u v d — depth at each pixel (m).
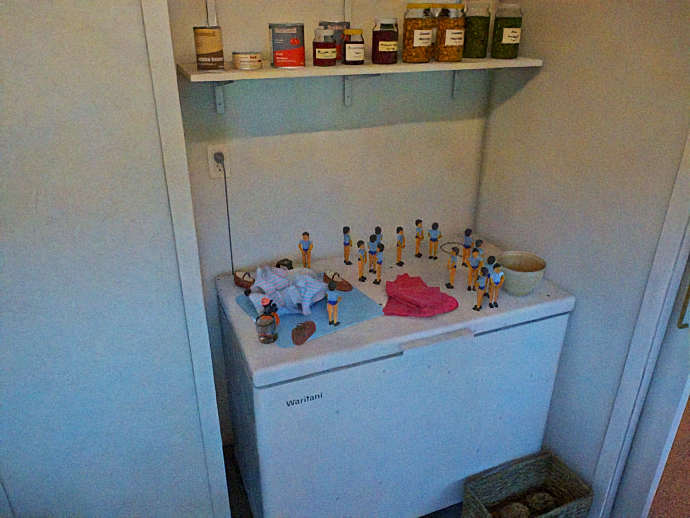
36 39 1.051
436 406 1.769
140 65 1.136
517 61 1.782
